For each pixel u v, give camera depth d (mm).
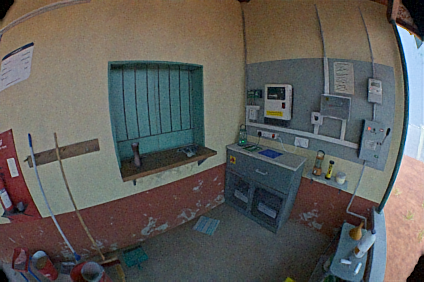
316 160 1234
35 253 396
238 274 958
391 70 383
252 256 1134
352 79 763
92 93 810
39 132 570
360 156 767
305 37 1000
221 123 1662
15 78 289
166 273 963
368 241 358
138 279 846
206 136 1567
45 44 410
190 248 1272
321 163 1192
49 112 607
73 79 682
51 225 648
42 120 575
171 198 1451
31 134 517
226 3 1290
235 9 1395
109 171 1010
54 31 420
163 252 1197
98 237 982
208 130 1567
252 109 1701
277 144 1592
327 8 659
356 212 854
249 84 1705
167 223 1482
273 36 1273
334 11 618
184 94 1511
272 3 1093
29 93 441
